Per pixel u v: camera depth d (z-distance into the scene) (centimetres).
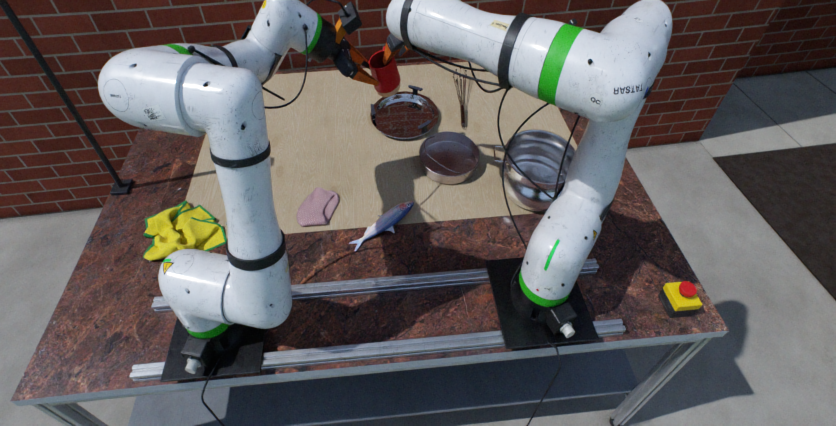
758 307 200.9
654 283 123.8
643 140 265.8
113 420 174.1
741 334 192.8
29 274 218.2
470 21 81.6
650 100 244.9
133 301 122.7
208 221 138.2
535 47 73.8
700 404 174.6
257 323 92.8
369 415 150.7
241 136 72.2
